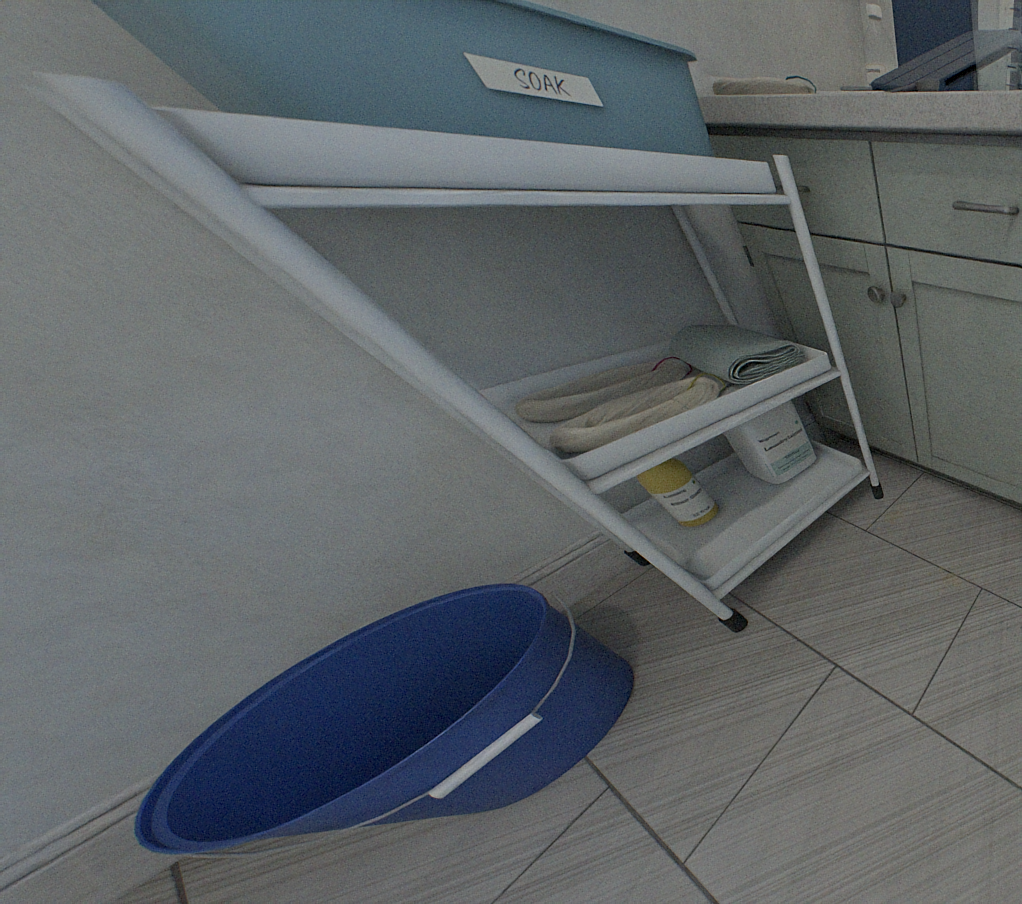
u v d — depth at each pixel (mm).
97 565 378
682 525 784
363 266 452
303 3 247
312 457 462
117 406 364
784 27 770
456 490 576
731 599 787
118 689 406
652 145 426
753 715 624
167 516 400
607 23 559
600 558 773
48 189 317
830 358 938
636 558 812
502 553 646
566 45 347
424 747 384
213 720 460
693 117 449
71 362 343
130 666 407
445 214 490
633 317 702
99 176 330
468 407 337
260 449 432
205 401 398
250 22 237
